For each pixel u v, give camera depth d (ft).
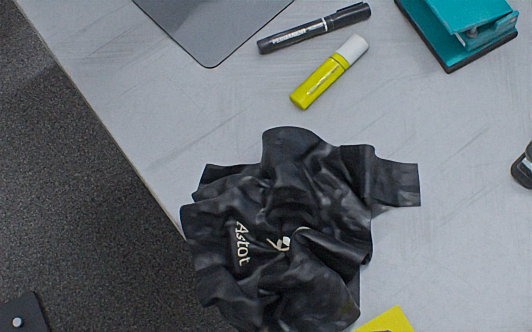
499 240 3.286
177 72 3.517
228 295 3.052
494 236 3.291
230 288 3.056
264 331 3.050
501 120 3.456
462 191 3.352
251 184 3.162
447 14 3.331
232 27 3.575
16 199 6.248
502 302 3.204
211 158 3.391
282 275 3.029
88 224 6.189
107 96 3.478
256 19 3.589
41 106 6.504
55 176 6.312
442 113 3.464
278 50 3.555
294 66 3.530
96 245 6.137
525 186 3.342
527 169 3.353
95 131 6.437
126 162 6.354
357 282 3.216
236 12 3.599
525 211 3.326
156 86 3.495
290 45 3.563
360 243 3.243
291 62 3.536
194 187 3.349
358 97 3.485
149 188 3.356
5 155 6.365
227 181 3.189
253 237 3.179
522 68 3.537
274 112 3.460
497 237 3.290
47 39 3.566
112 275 6.063
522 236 3.292
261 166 3.245
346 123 3.446
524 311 3.192
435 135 3.432
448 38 3.529
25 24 6.746
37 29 3.582
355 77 3.515
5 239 6.144
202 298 3.097
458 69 3.532
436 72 3.527
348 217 3.227
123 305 5.991
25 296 5.962
